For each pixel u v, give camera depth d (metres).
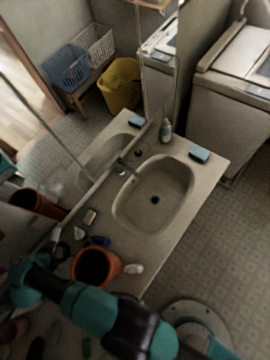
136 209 1.121
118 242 0.926
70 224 0.995
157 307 1.452
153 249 0.892
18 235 0.767
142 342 0.376
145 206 1.121
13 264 0.542
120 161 0.884
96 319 0.401
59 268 0.915
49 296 0.475
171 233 0.910
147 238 0.918
